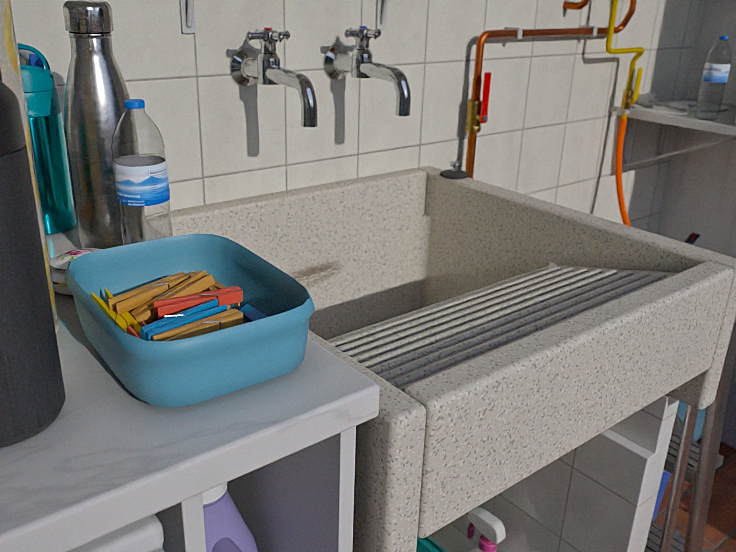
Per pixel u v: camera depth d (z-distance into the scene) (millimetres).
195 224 1050
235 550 654
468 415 631
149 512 443
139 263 643
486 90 1328
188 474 453
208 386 497
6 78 507
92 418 491
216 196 1105
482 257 1258
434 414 599
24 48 779
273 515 718
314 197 1173
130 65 959
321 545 648
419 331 858
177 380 482
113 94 707
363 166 1273
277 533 719
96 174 722
